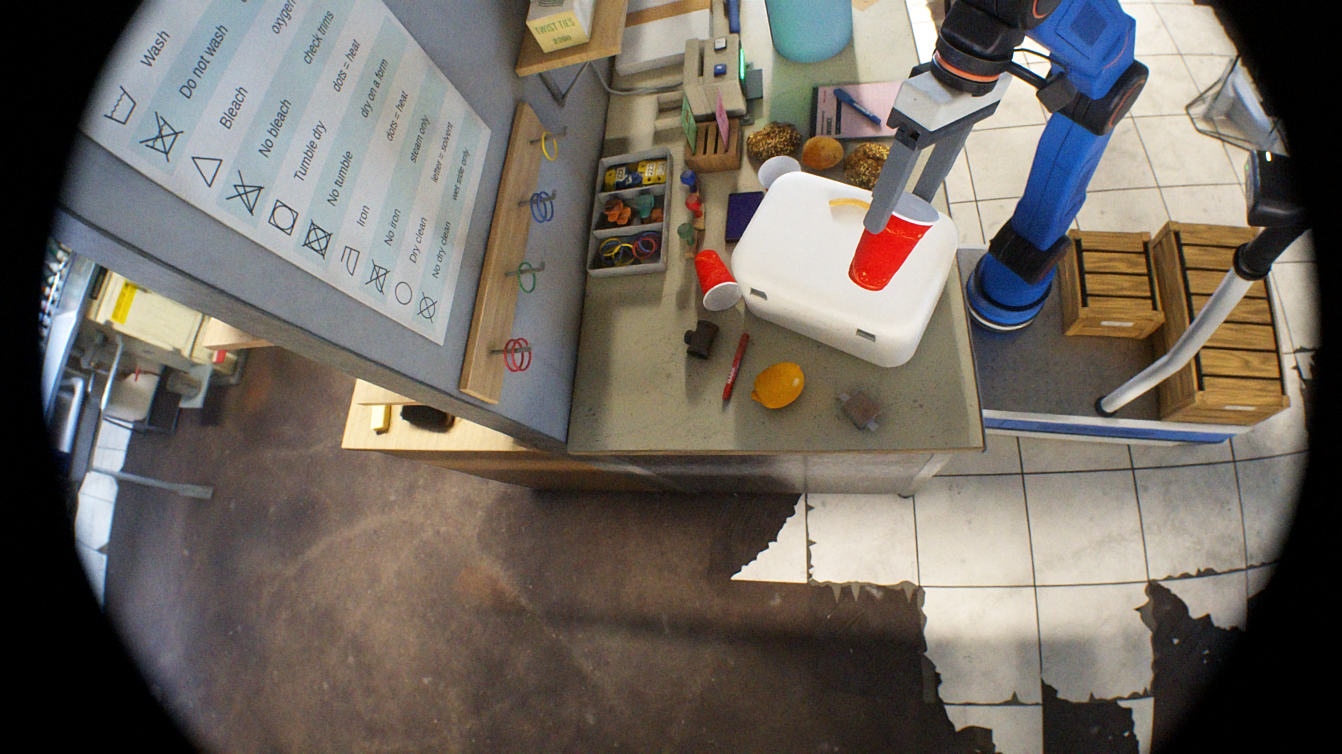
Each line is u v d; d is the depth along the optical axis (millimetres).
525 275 978
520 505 2038
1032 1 387
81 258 2095
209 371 2542
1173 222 1302
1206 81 1860
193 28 423
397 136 686
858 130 1145
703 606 1734
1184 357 966
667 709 1645
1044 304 1511
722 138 1180
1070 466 1575
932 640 1518
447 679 1867
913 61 1181
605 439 1059
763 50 1315
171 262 420
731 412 1008
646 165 1254
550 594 1883
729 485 1564
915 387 933
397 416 1272
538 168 1004
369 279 635
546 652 1812
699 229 1166
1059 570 1485
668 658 1703
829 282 863
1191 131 1815
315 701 1970
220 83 456
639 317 1137
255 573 2275
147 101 388
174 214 422
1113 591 1420
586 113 1269
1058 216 1022
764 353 1032
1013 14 400
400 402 854
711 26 1380
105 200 362
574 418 1094
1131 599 1397
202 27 432
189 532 2487
